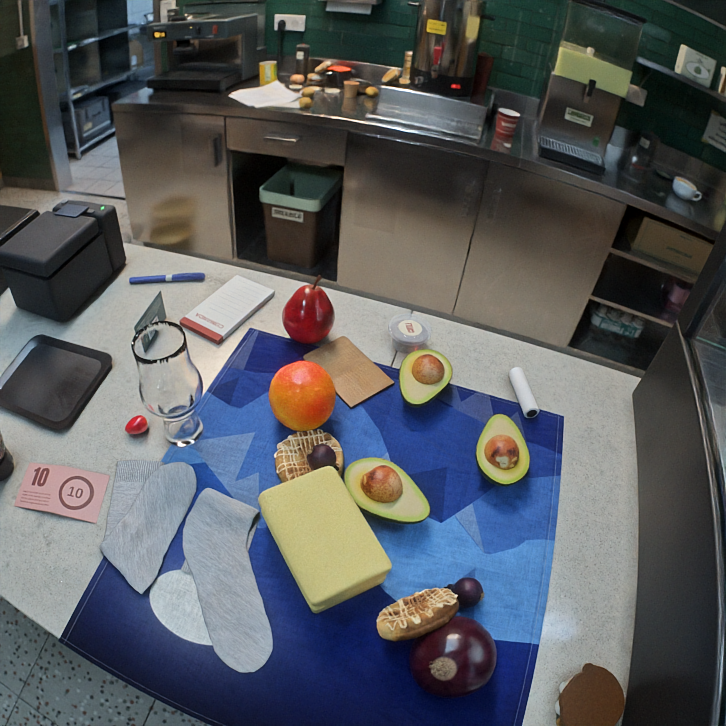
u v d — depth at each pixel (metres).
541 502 0.572
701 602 0.338
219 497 0.527
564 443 0.639
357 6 1.719
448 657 0.371
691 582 0.369
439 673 0.367
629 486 0.594
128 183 2.042
